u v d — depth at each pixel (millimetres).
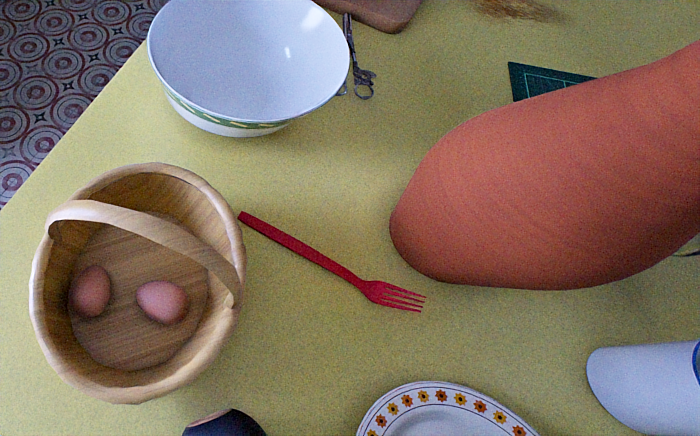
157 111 511
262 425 345
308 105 436
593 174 238
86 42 1660
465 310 385
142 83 534
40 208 450
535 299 388
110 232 427
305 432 341
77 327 382
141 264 409
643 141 220
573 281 276
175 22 484
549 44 548
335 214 436
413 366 363
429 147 474
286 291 398
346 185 453
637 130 221
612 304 384
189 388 360
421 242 358
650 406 311
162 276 403
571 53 539
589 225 247
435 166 327
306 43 475
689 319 376
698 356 325
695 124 204
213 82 519
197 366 298
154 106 515
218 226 375
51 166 476
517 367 361
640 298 386
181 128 497
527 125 271
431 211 328
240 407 352
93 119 508
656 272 397
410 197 361
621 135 226
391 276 403
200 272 404
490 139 290
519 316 381
